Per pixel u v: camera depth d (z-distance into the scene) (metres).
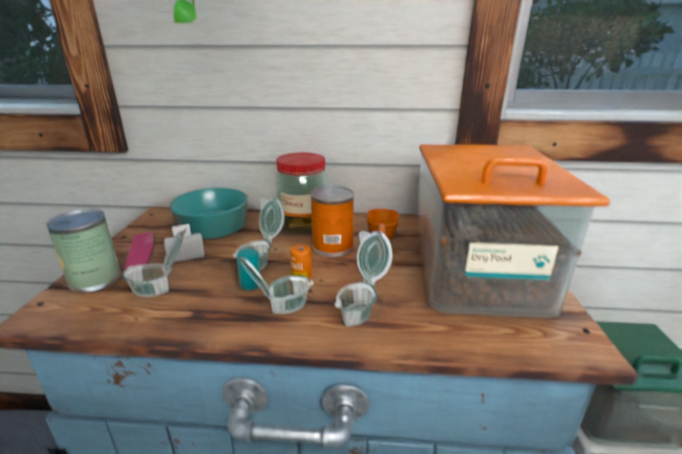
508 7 0.678
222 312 0.562
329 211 0.665
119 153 0.873
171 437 0.598
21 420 1.178
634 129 0.748
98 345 0.504
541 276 0.515
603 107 0.799
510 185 0.500
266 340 0.509
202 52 0.767
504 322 0.541
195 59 0.774
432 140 0.806
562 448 0.540
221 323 0.540
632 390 0.686
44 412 1.198
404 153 0.822
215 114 0.818
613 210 0.840
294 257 0.597
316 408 0.544
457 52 0.732
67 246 0.570
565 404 0.504
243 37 0.750
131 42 0.770
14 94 0.914
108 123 0.825
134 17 0.749
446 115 0.782
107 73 0.787
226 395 0.540
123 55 0.781
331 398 0.526
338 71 0.763
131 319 0.548
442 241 0.512
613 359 0.478
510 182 0.510
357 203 0.880
